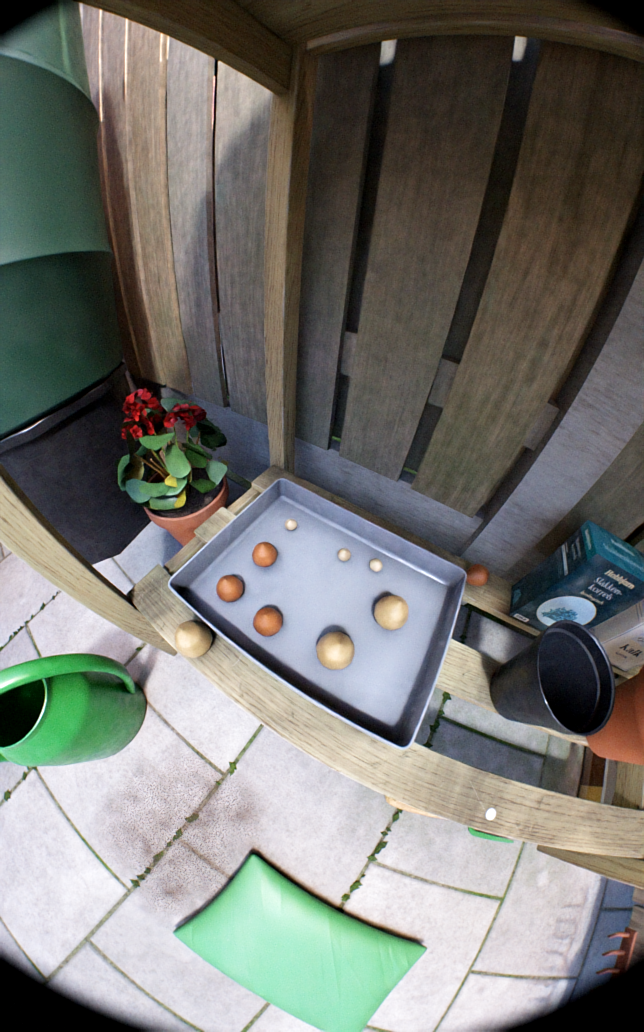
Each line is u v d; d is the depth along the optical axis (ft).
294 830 0.815
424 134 0.461
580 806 0.432
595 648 0.653
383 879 0.609
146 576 1.097
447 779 0.625
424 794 0.591
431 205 0.653
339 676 0.901
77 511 1.456
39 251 0.573
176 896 0.419
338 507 1.336
